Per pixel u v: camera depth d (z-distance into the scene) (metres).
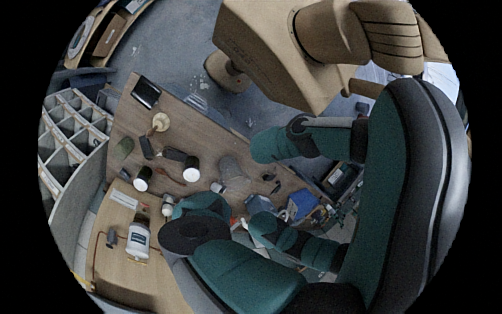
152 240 0.366
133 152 0.424
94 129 0.288
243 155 0.669
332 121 0.058
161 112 0.412
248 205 0.859
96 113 0.358
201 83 1.113
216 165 0.639
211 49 0.952
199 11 0.631
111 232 0.195
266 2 0.117
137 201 0.451
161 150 0.487
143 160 0.466
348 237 1.885
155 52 0.723
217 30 0.214
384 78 2.185
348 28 0.084
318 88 0.259
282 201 1.063
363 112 2.022
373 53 0.090
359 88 0.243
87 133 0.253
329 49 0.143
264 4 0.120
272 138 0.085
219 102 1.293
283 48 0.186
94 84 0.344
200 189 0.678
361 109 2.041
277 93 0.375
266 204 0.821
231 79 0.986
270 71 0.273
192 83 1.077
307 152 0.078
